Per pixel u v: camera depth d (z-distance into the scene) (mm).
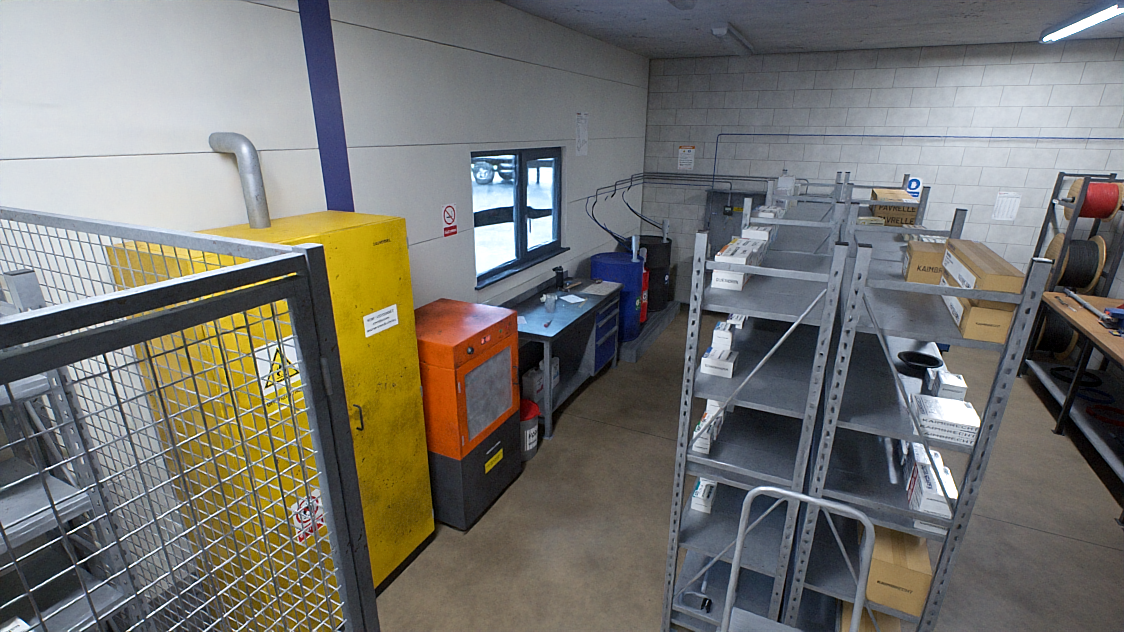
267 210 2258
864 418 2012
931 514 1936
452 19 3422
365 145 2944
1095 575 3031
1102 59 5139
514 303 4653
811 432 2006
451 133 3585
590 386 5199
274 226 2298
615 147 6302
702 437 2438
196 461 2108
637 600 2846
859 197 6355
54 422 1885
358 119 2875
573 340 5045
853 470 2341
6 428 1695
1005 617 2764
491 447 3390
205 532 2266
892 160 6104
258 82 2355
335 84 2710
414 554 3093
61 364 669
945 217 6052
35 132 1725
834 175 6397
